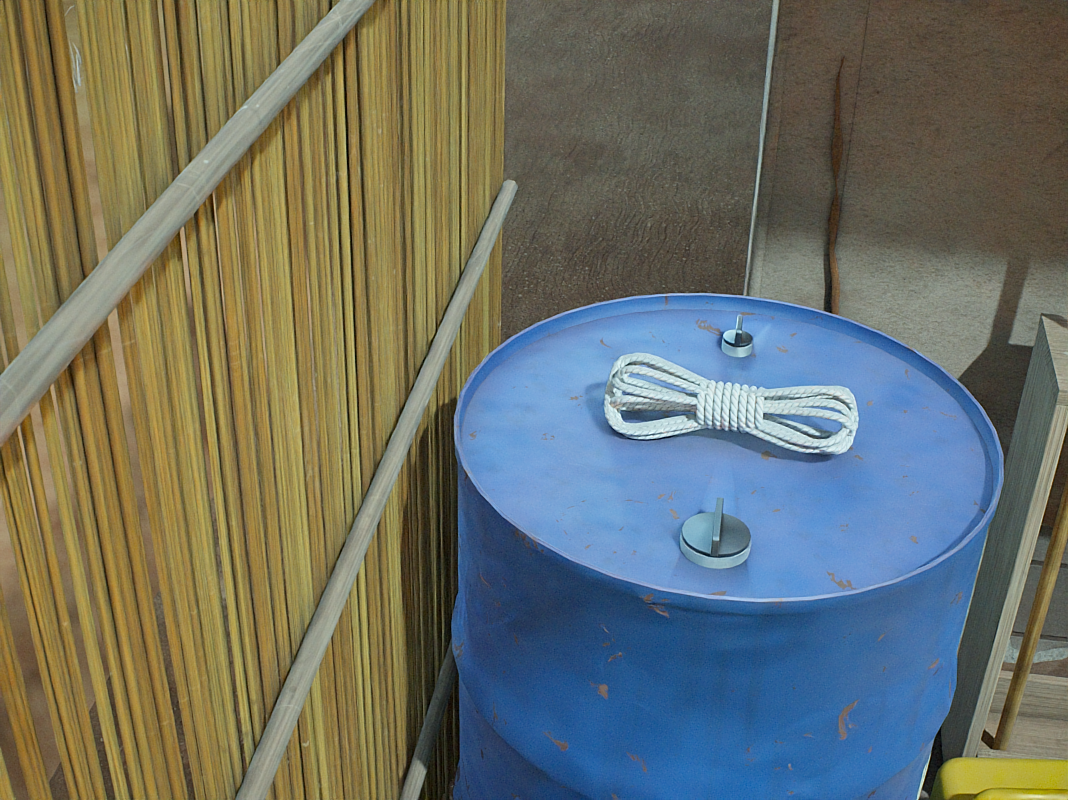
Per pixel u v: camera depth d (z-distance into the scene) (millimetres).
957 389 1677
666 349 1755
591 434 1603
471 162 1847
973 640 2228
